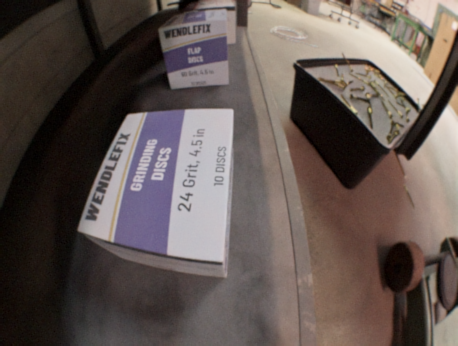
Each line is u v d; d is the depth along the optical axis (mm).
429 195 300
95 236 104
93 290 145
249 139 246
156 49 498
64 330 111
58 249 166
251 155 231
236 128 259
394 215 293
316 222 311
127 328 128
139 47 550
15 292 112
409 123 265
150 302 144
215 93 312
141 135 153
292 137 427
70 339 107
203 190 120
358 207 317
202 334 130
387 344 155
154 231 106
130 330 128
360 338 183
